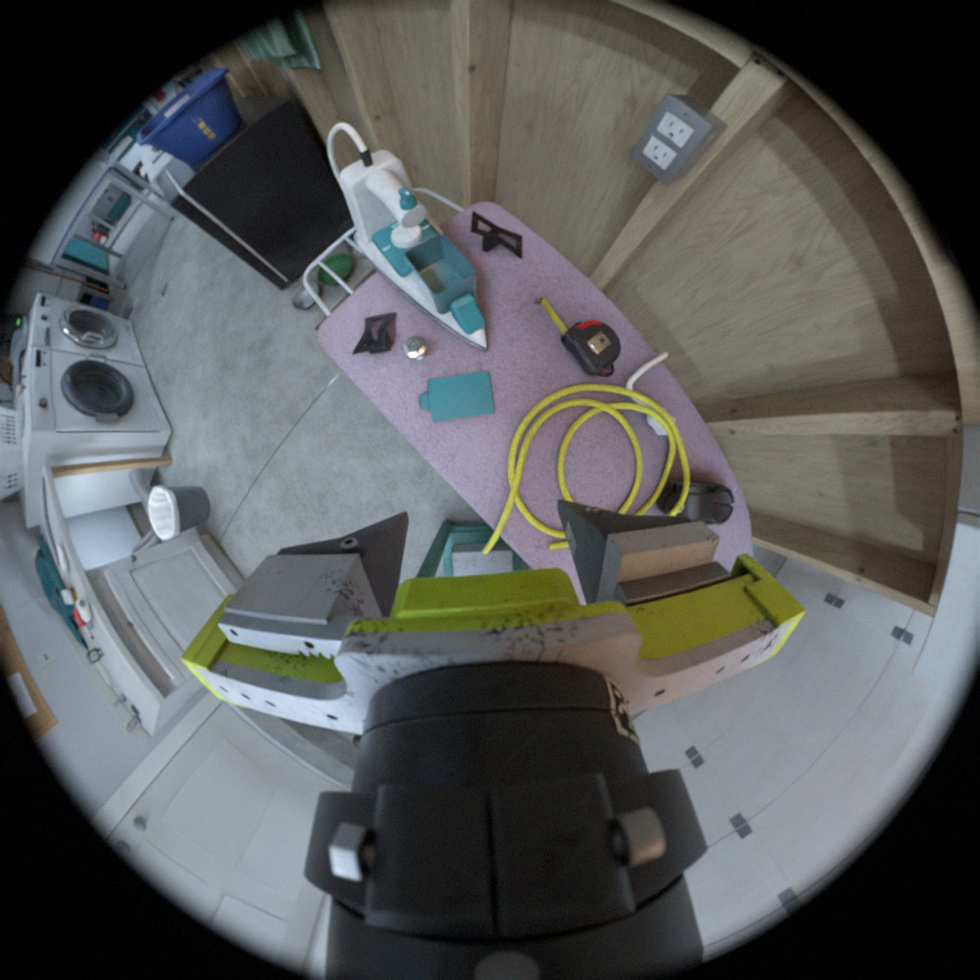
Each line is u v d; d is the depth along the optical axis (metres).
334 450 1.225
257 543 1.264
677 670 0.051
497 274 0.350
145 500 0.992
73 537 0.559
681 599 0.070
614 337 0.341
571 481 0.392
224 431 1.179
